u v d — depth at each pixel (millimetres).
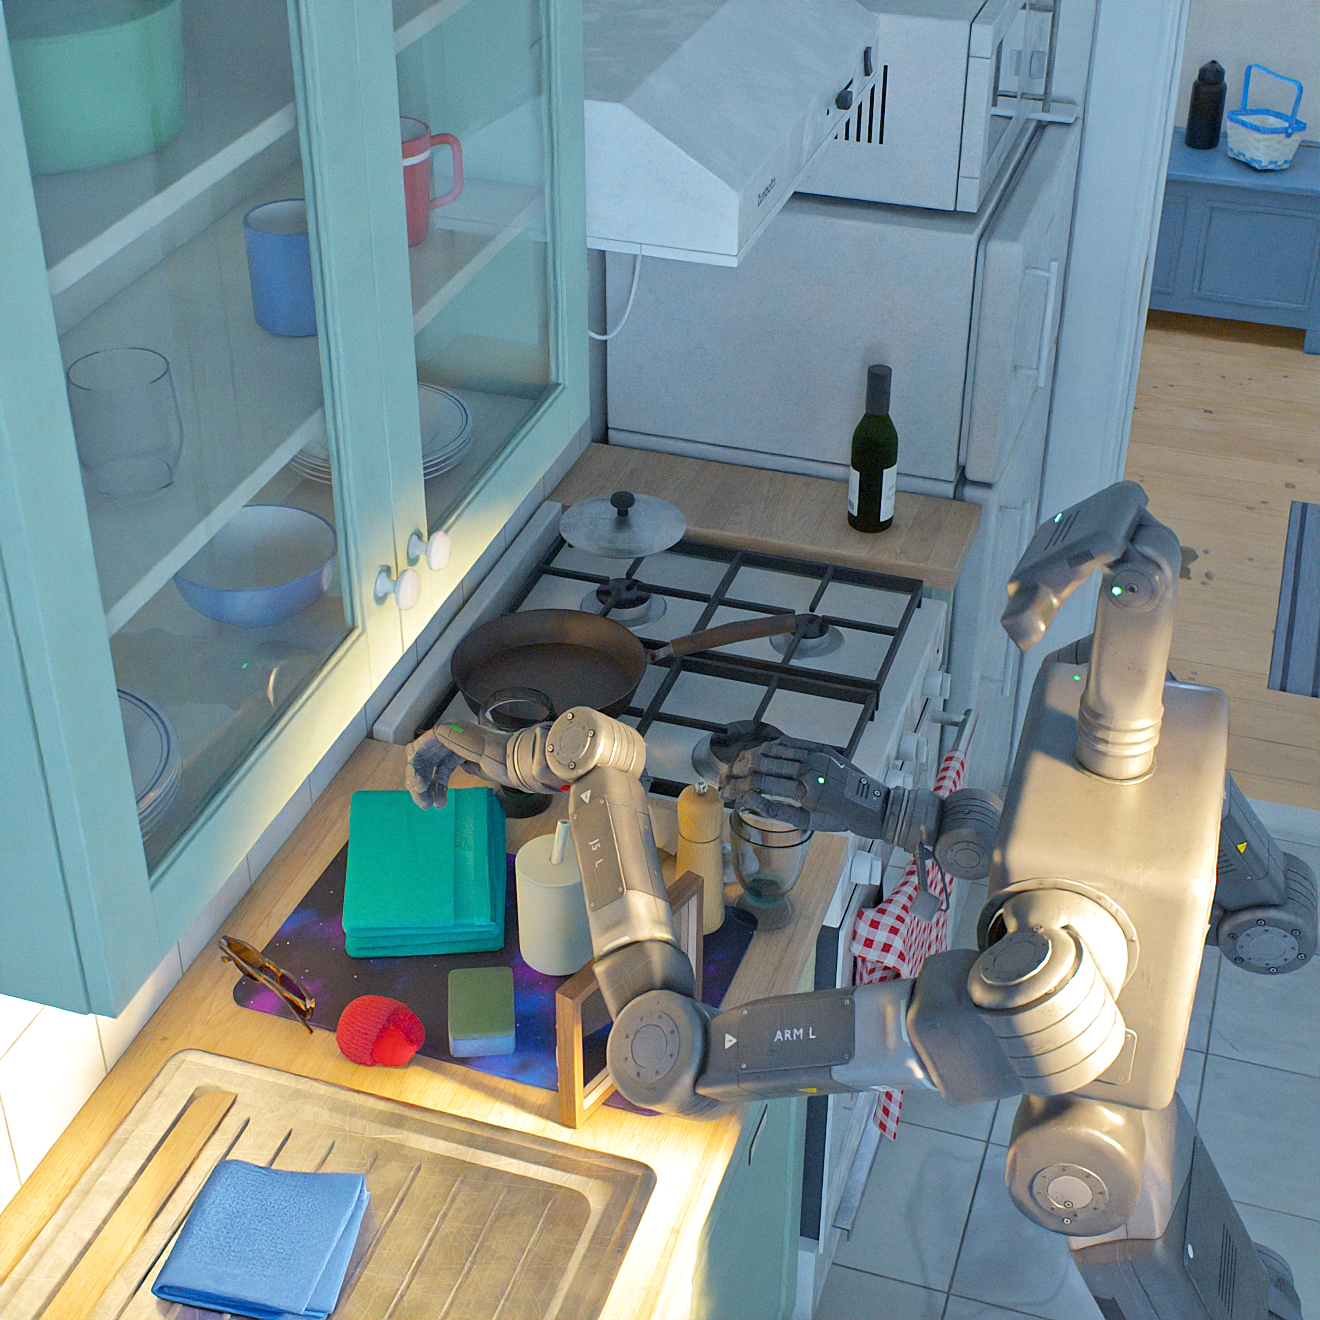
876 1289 2931
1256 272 5447
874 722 2601
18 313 1147
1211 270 5482
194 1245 1822
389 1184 1914
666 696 2601
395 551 1719
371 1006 2025
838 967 2458
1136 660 1606
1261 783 3930
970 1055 1536
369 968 2147
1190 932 1576
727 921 2212
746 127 2082
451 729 1953
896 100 2774
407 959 2159
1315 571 4577
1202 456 5031
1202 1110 3223
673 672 2618
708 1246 2117
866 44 2408
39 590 1215
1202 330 5642
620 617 2797
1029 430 3245
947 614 3077
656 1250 1846
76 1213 1875
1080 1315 2895
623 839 1800
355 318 1565
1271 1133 3183
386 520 1687
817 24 2347
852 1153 2842
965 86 2742
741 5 2269
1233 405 5263
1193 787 1653
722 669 2633
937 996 1552
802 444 3039
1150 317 5711
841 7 2418
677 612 2814
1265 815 3847
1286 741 4044
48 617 1229
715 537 2923
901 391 2944
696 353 3016
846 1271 2957
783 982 2139
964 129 2765
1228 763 3983
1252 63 5524
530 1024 2079
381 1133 1963
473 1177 1921
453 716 2607
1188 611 4440
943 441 2965
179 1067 2029
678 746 2556
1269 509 4814
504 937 2188
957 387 2914
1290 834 3800
